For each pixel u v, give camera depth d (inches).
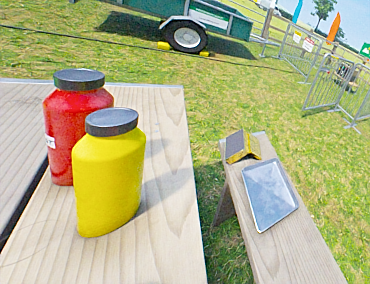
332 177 61.08
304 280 21.15
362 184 65.67
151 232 11.89
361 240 45.71
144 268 10.44
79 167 8.67
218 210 32.83
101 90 11.49
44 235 9.87
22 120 14.08
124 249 10.73
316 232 26.85
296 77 149.62
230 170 29.36
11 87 15.87
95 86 10.95
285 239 24.08
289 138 69.98
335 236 43.48
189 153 18.11
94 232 10.42
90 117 8.69
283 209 27.47
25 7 66.43
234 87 85.77
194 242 12.42
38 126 14.22
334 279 22.62
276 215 26.18
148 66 68.35
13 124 13.60
